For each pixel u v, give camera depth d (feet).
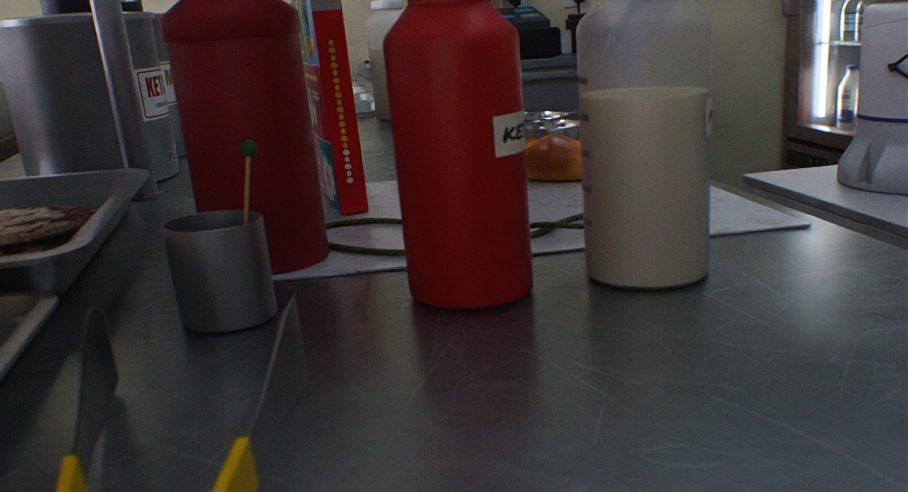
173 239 1.480
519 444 1.075
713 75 10.049
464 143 1.456
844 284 1.573
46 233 2.054
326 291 1.722
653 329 1.418
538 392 1.216
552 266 1.791
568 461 1.028
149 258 2.053
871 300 1.486
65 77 2.802
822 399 1.142
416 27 1.425
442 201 1.494
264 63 1.707
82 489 0.937
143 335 1.541
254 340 1.482
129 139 2.696
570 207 2.262
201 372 1.360
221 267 1.482
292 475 1.036
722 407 1.137
